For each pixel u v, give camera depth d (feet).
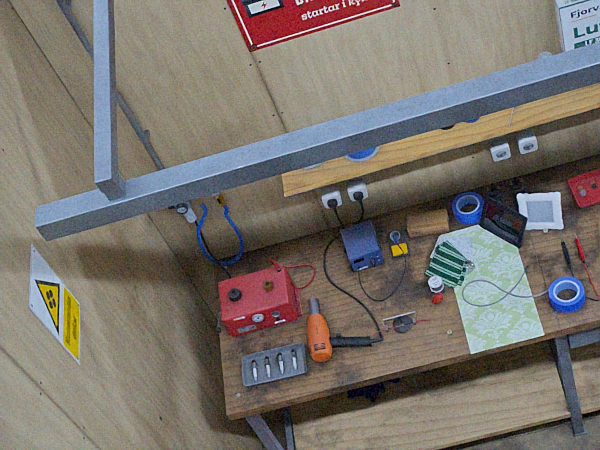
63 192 10.898
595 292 12.594
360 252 13.463
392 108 7.844
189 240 14.089
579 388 14.505
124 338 11.472
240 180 8.034
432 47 12.051
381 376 12.748
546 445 14.838
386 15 11.626
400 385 15.274
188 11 11.271
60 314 9.938
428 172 13.633
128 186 8.127
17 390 8.675
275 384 13.073
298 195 13.672
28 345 9.107
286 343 13.369
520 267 13.064
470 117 7.815
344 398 15.401
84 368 10.166
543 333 12.469
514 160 13.654
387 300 13.324
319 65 12.055
